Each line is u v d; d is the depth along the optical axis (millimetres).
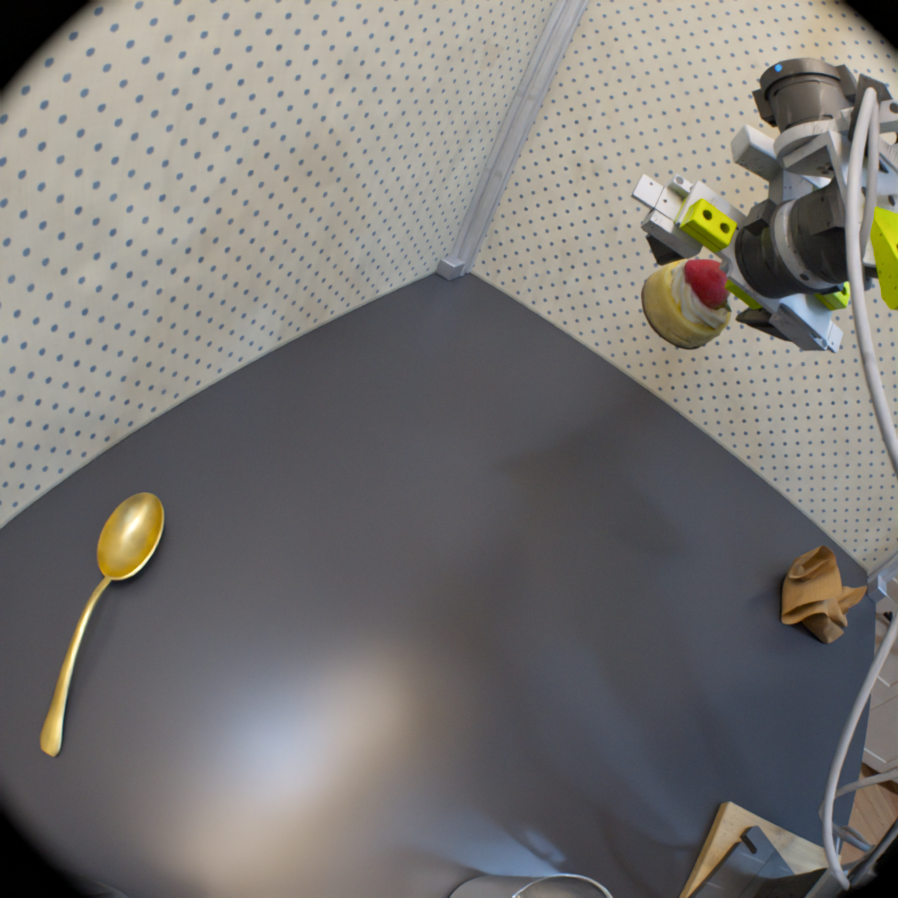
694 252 334
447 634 424
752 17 394
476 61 485
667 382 748
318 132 397
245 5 233
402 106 457
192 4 200
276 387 538
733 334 655
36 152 189
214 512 422
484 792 341
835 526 690
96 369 354
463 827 317
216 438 471
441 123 531
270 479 464
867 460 614
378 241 607
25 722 240
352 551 446
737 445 732
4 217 197
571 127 617
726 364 682
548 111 619
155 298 370
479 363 673
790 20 368
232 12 230
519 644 438
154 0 175
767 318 363
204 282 411
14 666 262
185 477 433
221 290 437
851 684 515
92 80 188
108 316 335
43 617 300
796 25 368
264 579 401
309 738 330
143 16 179
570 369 733
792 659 515
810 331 331
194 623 355
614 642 467
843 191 189
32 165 193
